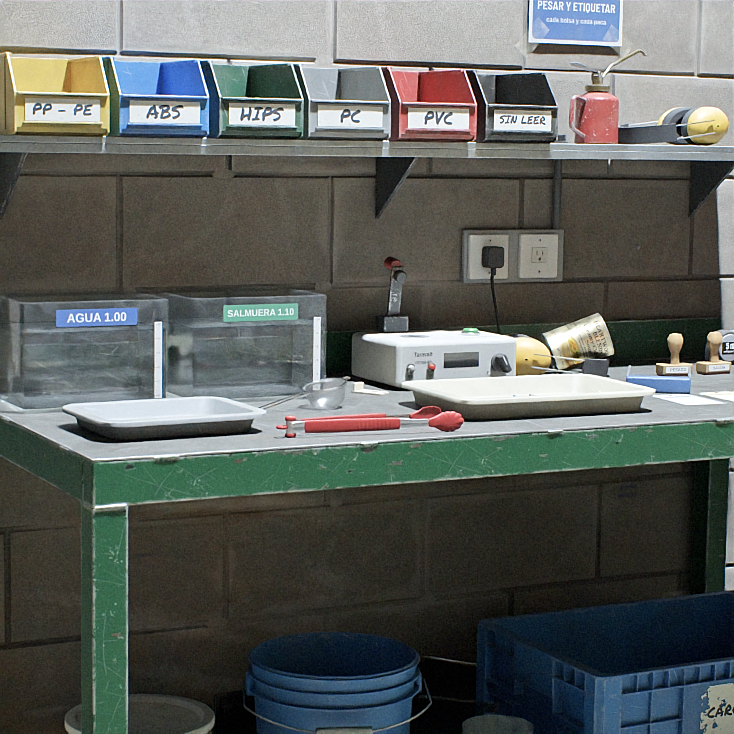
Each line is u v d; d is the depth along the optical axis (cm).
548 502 362.5
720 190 372.8
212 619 332.6
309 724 285.4
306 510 338.8
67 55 309.1
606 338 336.5
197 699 333.0
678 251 369.6
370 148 313.7
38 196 309.4
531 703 323.9
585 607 347.0
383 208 335.1
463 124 318.3
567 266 358.2
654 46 361.7
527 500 360.3
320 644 309.2
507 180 349.9
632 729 306.9
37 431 266.2
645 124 362.6
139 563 325.0
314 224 332.9
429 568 351.8
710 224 372.7
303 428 264.2
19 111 283.3
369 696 285.4
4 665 315.9
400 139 316.6
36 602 317.2
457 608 355.8
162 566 327.1
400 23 336.0
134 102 291.1
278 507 336.7
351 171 335.2
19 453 273.3
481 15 343.4
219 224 324.5
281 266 330.9
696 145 351.1
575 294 360.0
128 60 313.9
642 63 361.0
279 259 330.6
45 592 317.7
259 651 300.8
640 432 283.1
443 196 344.0
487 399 281.3
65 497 317.5
